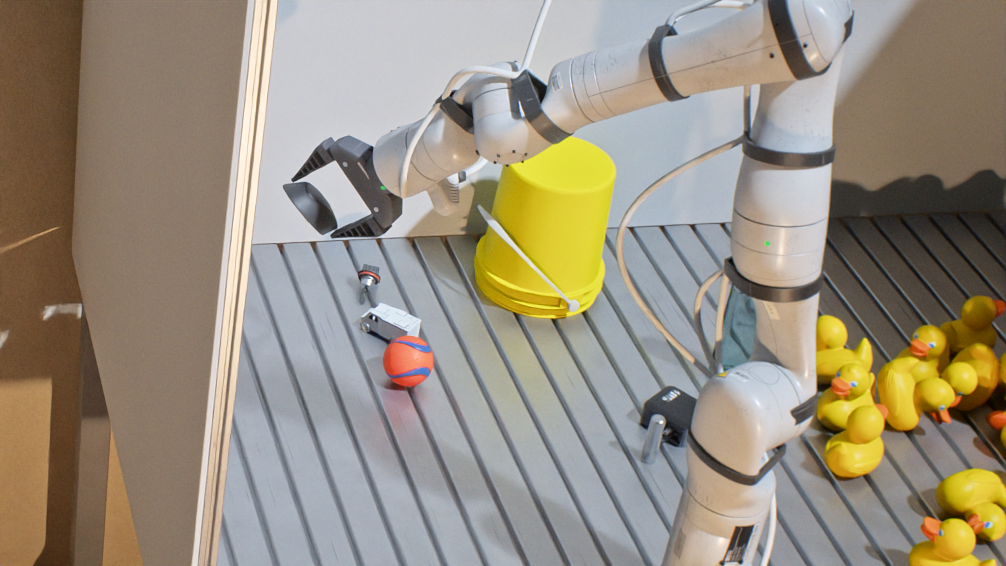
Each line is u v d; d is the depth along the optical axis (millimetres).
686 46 1858
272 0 1548
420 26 2577
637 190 2810
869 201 2911
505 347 2575
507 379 2518
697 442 2043
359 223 2212
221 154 1666
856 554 2293
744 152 1919
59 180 2691
